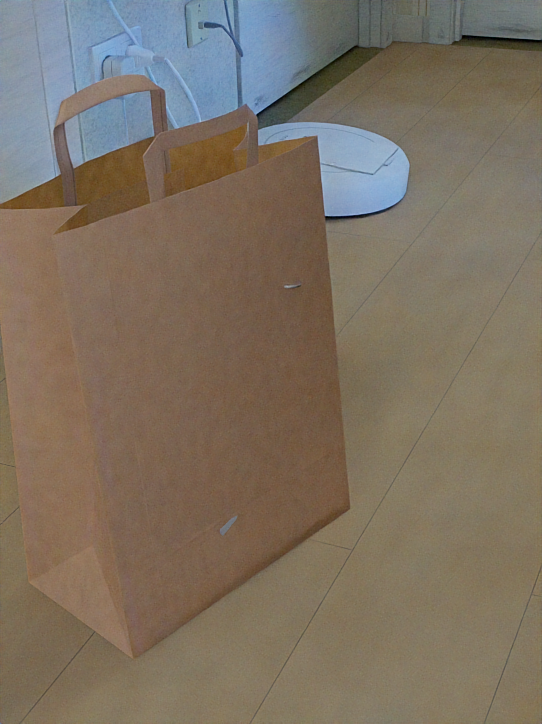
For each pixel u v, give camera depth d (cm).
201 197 100.2
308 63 279.9
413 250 191.6
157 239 98.2
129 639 108.9
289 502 121.3
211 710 104.0
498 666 107.5
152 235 97.7
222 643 111.5
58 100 175.8
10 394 107.1
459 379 154.0
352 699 104.6
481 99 264.8
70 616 115.6
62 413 107.3
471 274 182.7
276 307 111.7
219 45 221.7
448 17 305.7
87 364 97.0
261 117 257.6
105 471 101.4
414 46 309.2
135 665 109.3
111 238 94.9
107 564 110.7
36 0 166.0
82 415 107.5
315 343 117.9
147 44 197.0
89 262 94.1
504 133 243.0
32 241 98.6
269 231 107.9
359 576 119.5
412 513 128.6
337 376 122.2
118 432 101.3
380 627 112.7
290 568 121.0
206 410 108.3
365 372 156.6
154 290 99.6
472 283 179.8
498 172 222.6
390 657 109.0
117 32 187.6
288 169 107.6
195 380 106.1
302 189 110.1
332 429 123.8
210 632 112.9
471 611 114.2
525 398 149.2
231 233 104.1
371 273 184.3
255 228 106.2
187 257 101.1
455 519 127.3
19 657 110.8
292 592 117.6
